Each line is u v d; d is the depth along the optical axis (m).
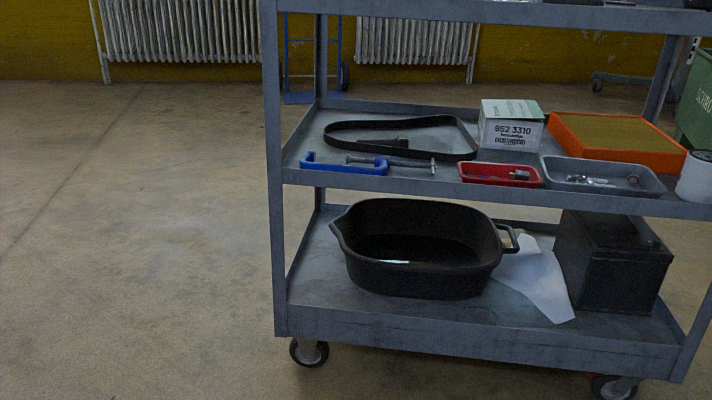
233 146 2.560
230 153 2.478
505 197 0.957
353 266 1.213
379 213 1.447
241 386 1.214
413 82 3.843
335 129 1.269
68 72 3.489
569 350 1.102
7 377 1.210
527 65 3.935
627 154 1.092
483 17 0.819
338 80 3.460
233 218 1.920
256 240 1.790
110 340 1.331
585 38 3.901
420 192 0.973
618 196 0.930
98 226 1.831
